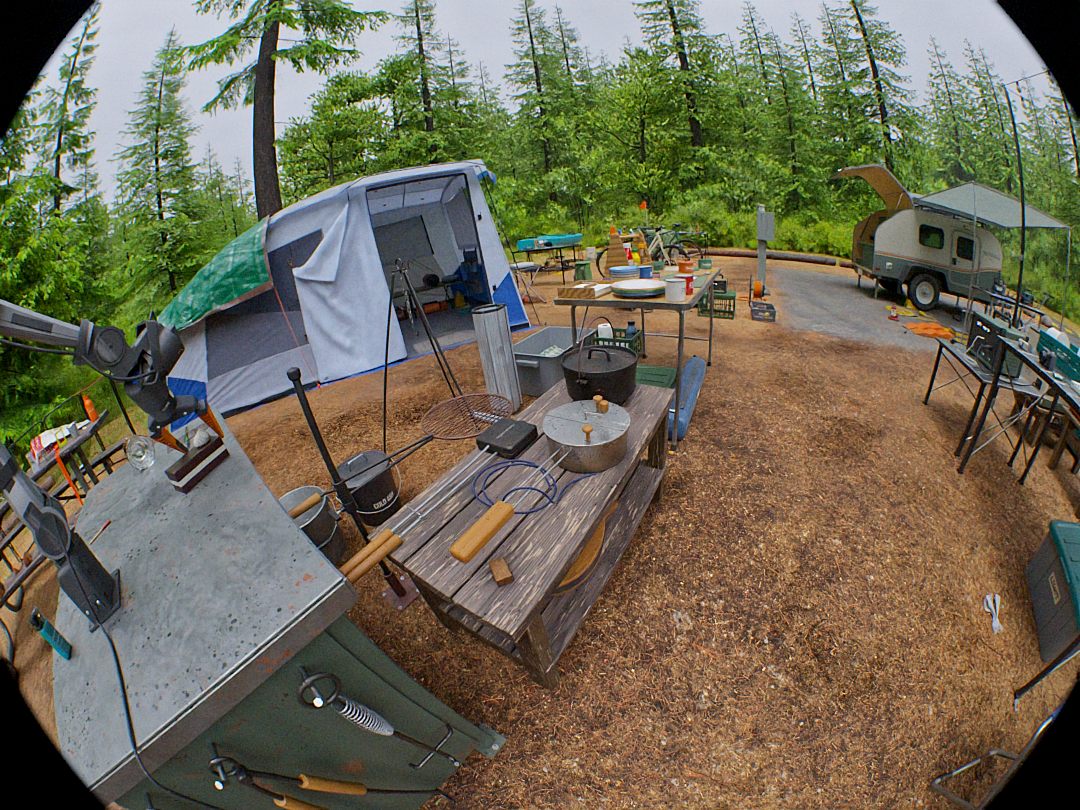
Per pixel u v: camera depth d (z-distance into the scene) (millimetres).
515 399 2063
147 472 436
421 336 4137
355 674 278
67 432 843
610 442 770
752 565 950
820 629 677
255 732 161
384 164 12056
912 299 3384
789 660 634
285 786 163
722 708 580
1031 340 736
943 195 2091
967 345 1074
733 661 688
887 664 482
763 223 3881
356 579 568
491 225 3394
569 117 15217
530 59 11440
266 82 4020
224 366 2638
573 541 637
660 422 1021
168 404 321
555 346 2610
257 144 4595
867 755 291
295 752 192
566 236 8320
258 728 166
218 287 2247
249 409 2787
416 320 5134
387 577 957
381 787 288
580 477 797
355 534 1289
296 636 211
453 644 855
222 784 76
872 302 3803
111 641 113
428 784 382
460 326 4296
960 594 503
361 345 3158
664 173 12303
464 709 671
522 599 532
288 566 264
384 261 5243
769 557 958
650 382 2198
